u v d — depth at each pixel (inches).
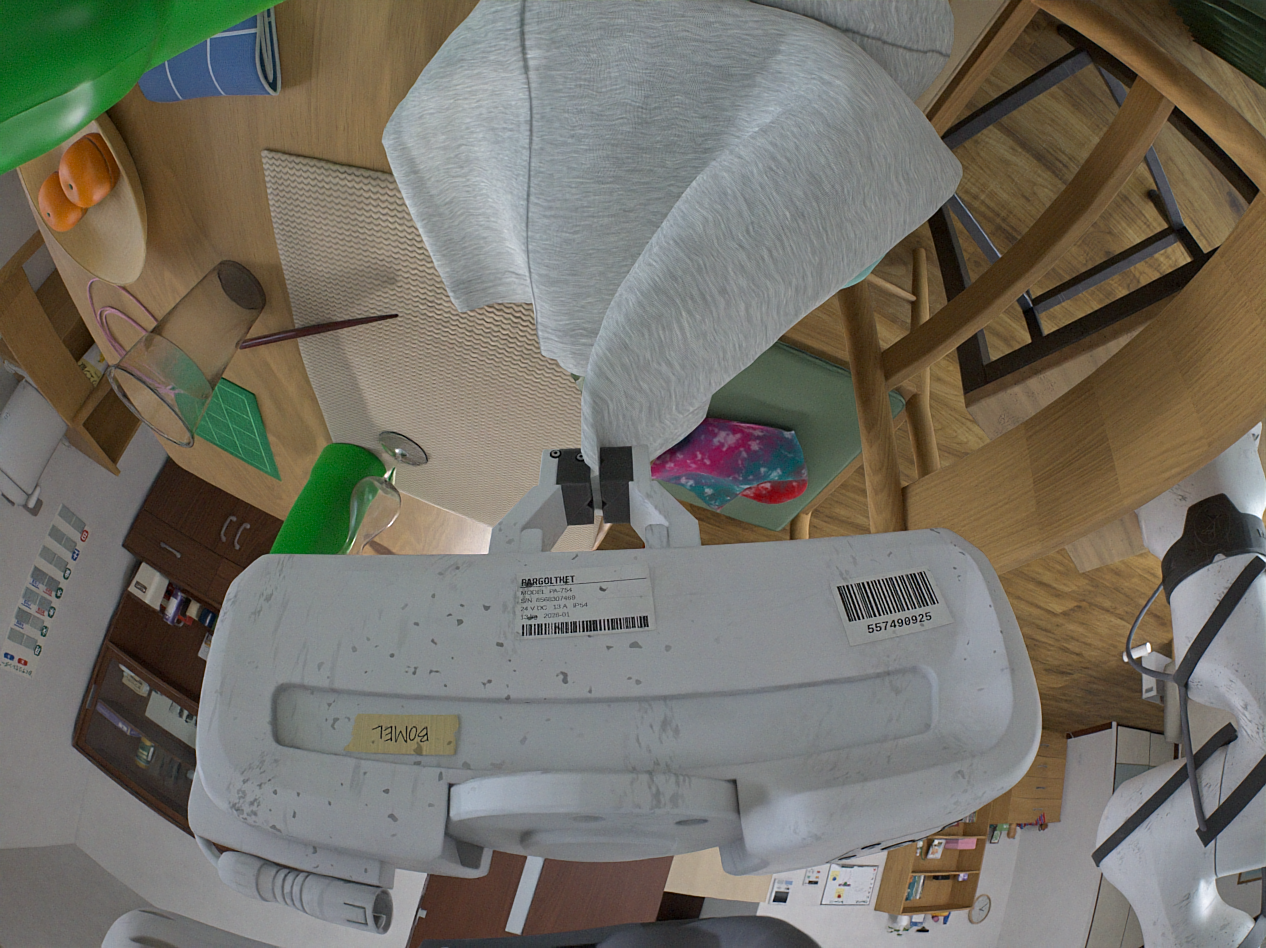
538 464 19.46
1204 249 24.18
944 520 14.17
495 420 17.90
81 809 52.83
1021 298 30.99
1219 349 6.48
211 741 3.68
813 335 27.51
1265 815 5.06
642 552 5.26
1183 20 12.51
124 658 63.47
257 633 4.53
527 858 84.53
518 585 4.97
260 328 16.88
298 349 17.41
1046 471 11.29
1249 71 9.11
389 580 5.02
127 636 68.80
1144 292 11.60
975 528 12.99
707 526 78.06
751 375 28.01
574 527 22.74
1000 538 12.03
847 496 63.99
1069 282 28.82
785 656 4.42
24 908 21.43
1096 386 10.28
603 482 6.40
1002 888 123.97
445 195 10.61
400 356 16.28
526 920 78.04
